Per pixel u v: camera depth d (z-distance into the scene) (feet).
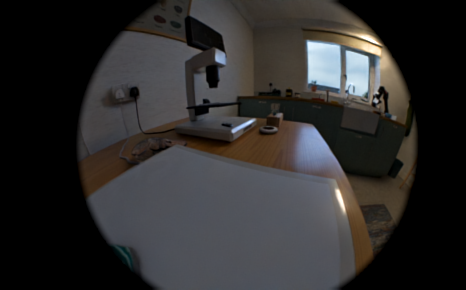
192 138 0.896
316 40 3.200
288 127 1.197
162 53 1.232
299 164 0.517
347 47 2.896
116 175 0.354
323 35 2.887
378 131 2.335
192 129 0.859
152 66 1.180
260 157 0.593
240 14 2.743
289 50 4.083
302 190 0.206
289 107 3.675
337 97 4.069
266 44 4.347
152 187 0.199
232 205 0.182
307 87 5.028
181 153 0.368
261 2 2.091
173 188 0.208
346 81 3.768
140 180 0.212
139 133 1.231
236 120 1.038
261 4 2.218
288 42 3.880
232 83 3.741
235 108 4.329
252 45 4.537
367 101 3.395
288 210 0.166
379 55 1.751
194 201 0.183
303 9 2.060
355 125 2.857
